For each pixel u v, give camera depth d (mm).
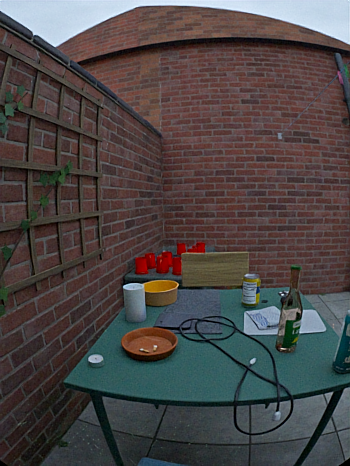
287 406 1065
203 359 588
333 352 518
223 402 424
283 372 489
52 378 924
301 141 2546
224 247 2854
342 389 423
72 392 1050
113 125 1636
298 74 2433
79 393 1109
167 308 919
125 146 1859
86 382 482
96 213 1405
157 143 2735
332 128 2436
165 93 2789
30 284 859
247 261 1491
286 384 443
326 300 2459
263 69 2517
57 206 1065
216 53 2603
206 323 785
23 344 797
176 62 2714
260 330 705
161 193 2901
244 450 804
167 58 2727
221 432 956
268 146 2633
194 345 661
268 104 2571
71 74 1078
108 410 1134
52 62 908
